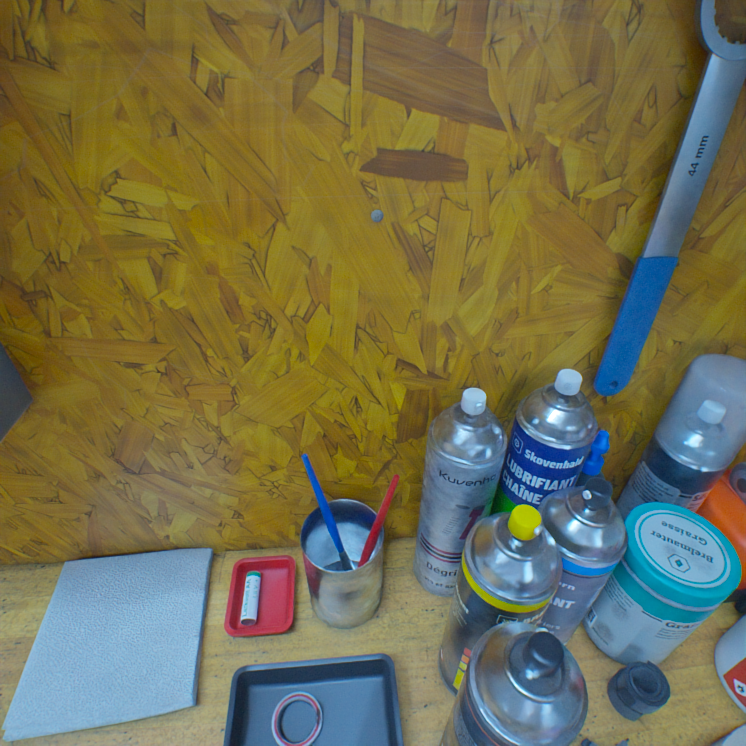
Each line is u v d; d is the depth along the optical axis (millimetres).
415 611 438
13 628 419
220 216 277
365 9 222
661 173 285
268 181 268
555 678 220
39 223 269
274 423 384
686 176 275
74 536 453
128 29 218
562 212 296
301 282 309
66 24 214
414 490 456
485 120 258
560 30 234
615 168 281
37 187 257
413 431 405
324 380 361
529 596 266
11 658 397
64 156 249
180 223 278
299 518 466
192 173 261
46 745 346
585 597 321
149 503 432
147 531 457
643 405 413
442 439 341
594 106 258
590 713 367
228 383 355
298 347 340
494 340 353
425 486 383
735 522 413
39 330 312
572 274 324
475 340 351
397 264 308
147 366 338
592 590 317
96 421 365
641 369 386
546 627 354
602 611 389
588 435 341
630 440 441
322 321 329
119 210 269
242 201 273
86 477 403
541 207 292
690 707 368
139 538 463
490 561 272
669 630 346
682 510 374
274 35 225
